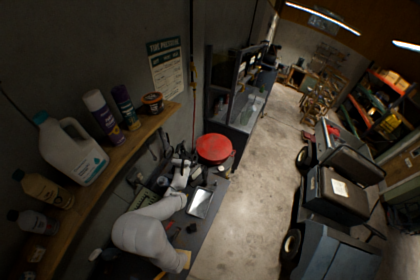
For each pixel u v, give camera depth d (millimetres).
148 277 733
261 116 3191
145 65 516
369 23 1763
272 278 1525
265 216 1964
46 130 200
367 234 1911
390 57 2079
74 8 138
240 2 838
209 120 1540
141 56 465
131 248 223
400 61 1928
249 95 1947
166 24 458
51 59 175
